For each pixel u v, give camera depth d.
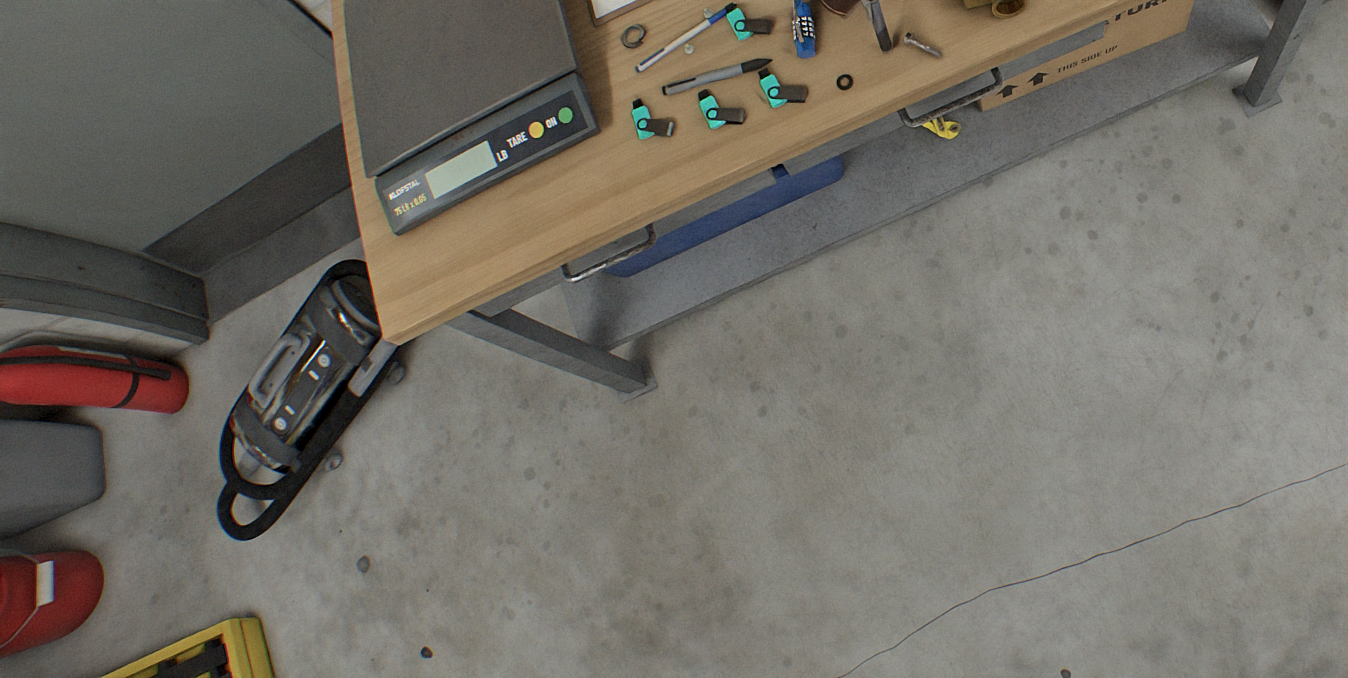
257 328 1.932
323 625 1.701
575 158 1.166
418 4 1.169
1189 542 1.822
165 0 1.261
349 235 2.011
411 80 1.132
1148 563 1.810
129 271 1.694
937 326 1.963
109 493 1.777
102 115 1.368
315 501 1.800
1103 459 1.877
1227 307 1.973
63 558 1.668
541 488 1.841
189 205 1.715
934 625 1.770
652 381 1.917
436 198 1.115
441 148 1.118
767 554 1.812
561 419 1.891
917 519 1.839
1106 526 1.834
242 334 1.926
